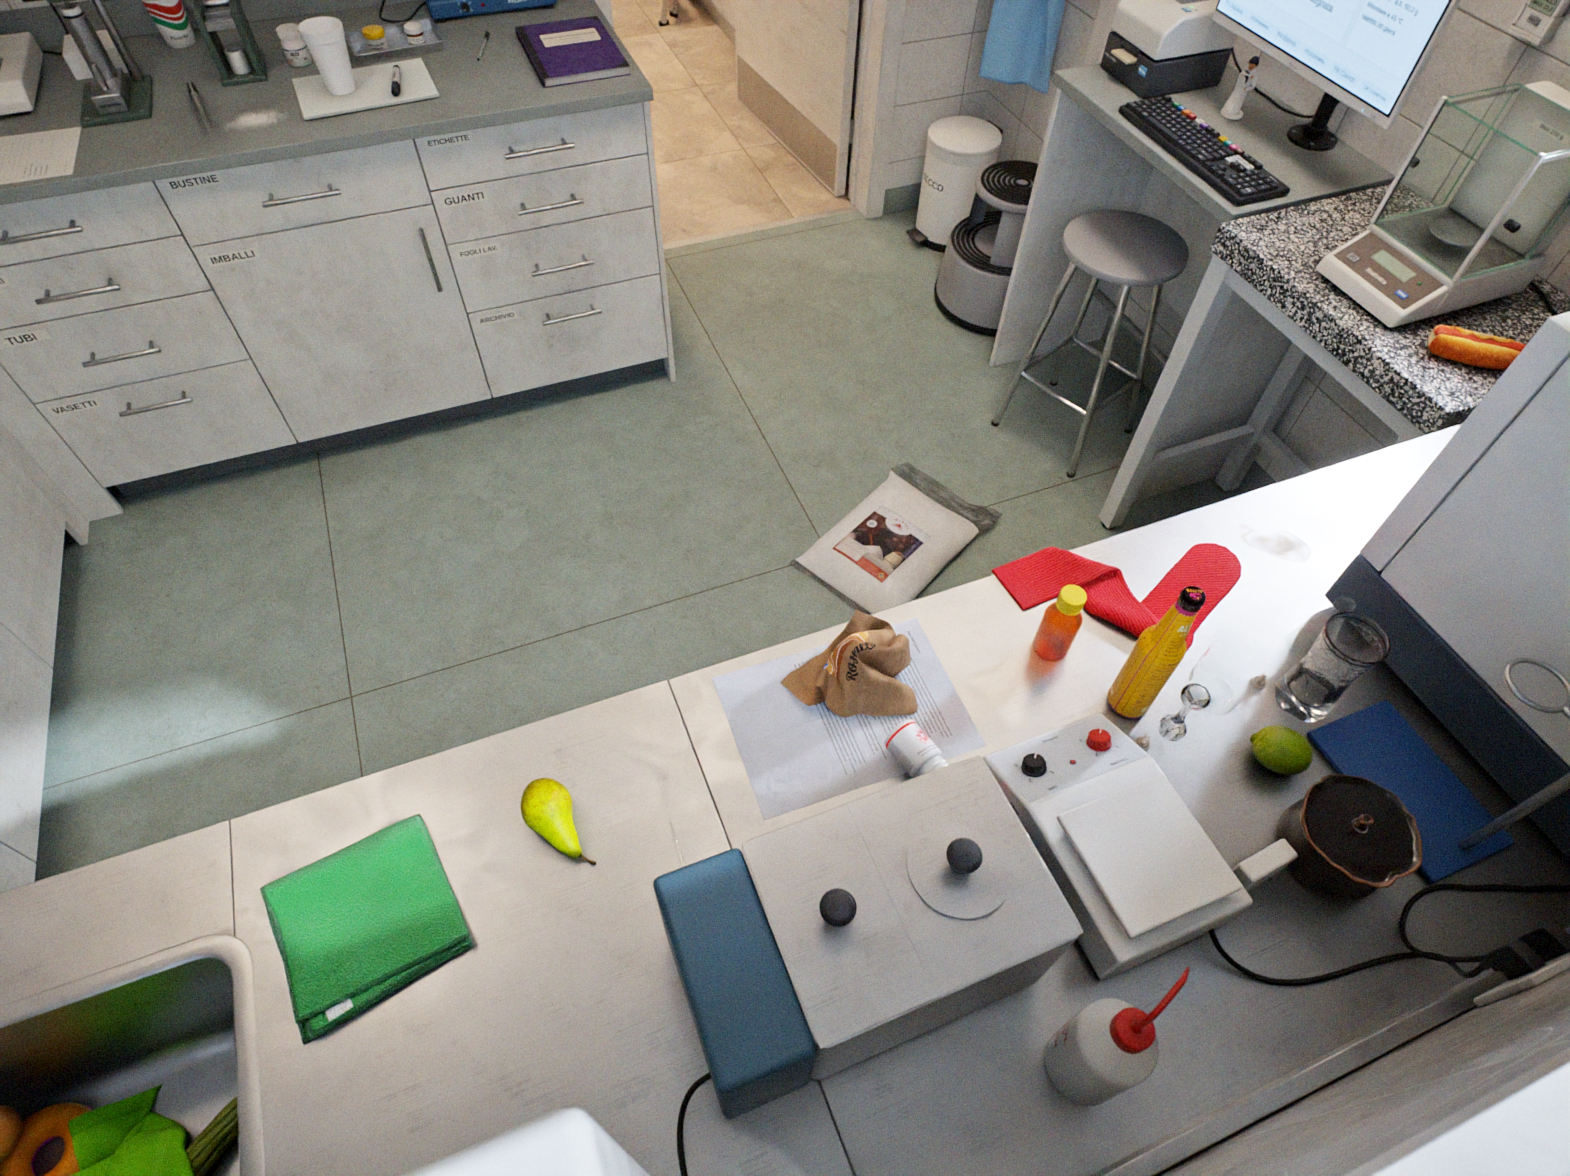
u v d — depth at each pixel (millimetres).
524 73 2188
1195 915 932
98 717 2147
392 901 993
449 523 2529
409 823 1041
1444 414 1534
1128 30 2150
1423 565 1106
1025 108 3104
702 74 4186
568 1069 907
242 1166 852
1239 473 2593
